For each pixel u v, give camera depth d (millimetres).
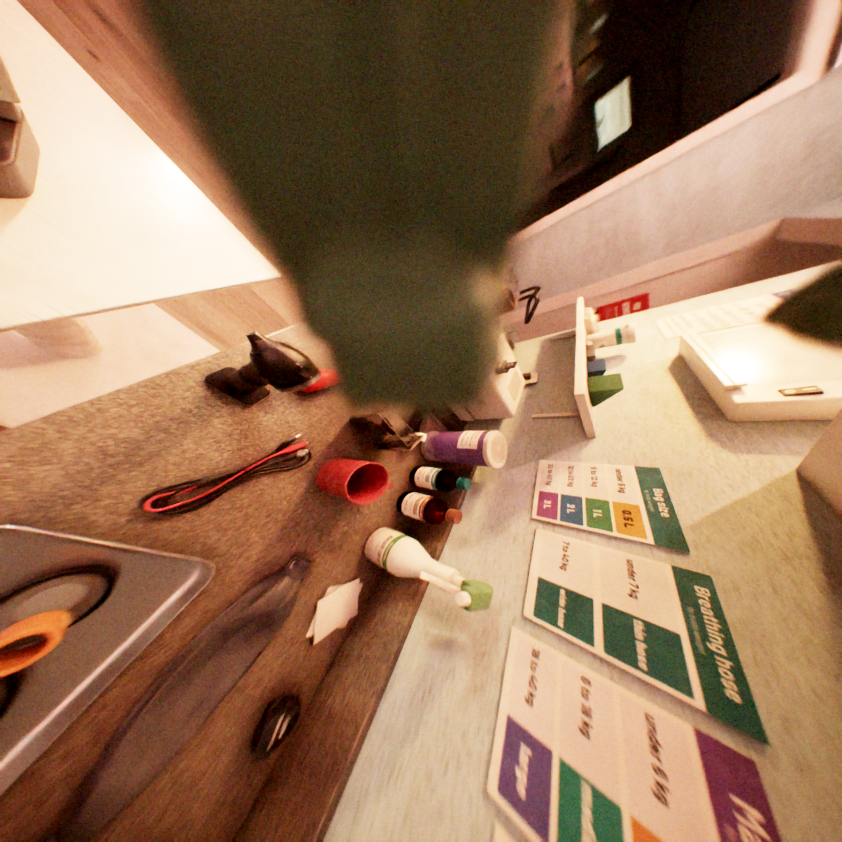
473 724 259
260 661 291
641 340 761
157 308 854
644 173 1175
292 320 1241
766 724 194
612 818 187
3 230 225
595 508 388
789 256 1221
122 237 283
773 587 249
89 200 267
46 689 185
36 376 656
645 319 868
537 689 258
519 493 480
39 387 657
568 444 532
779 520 288
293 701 288
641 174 1180
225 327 1013
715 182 1126
